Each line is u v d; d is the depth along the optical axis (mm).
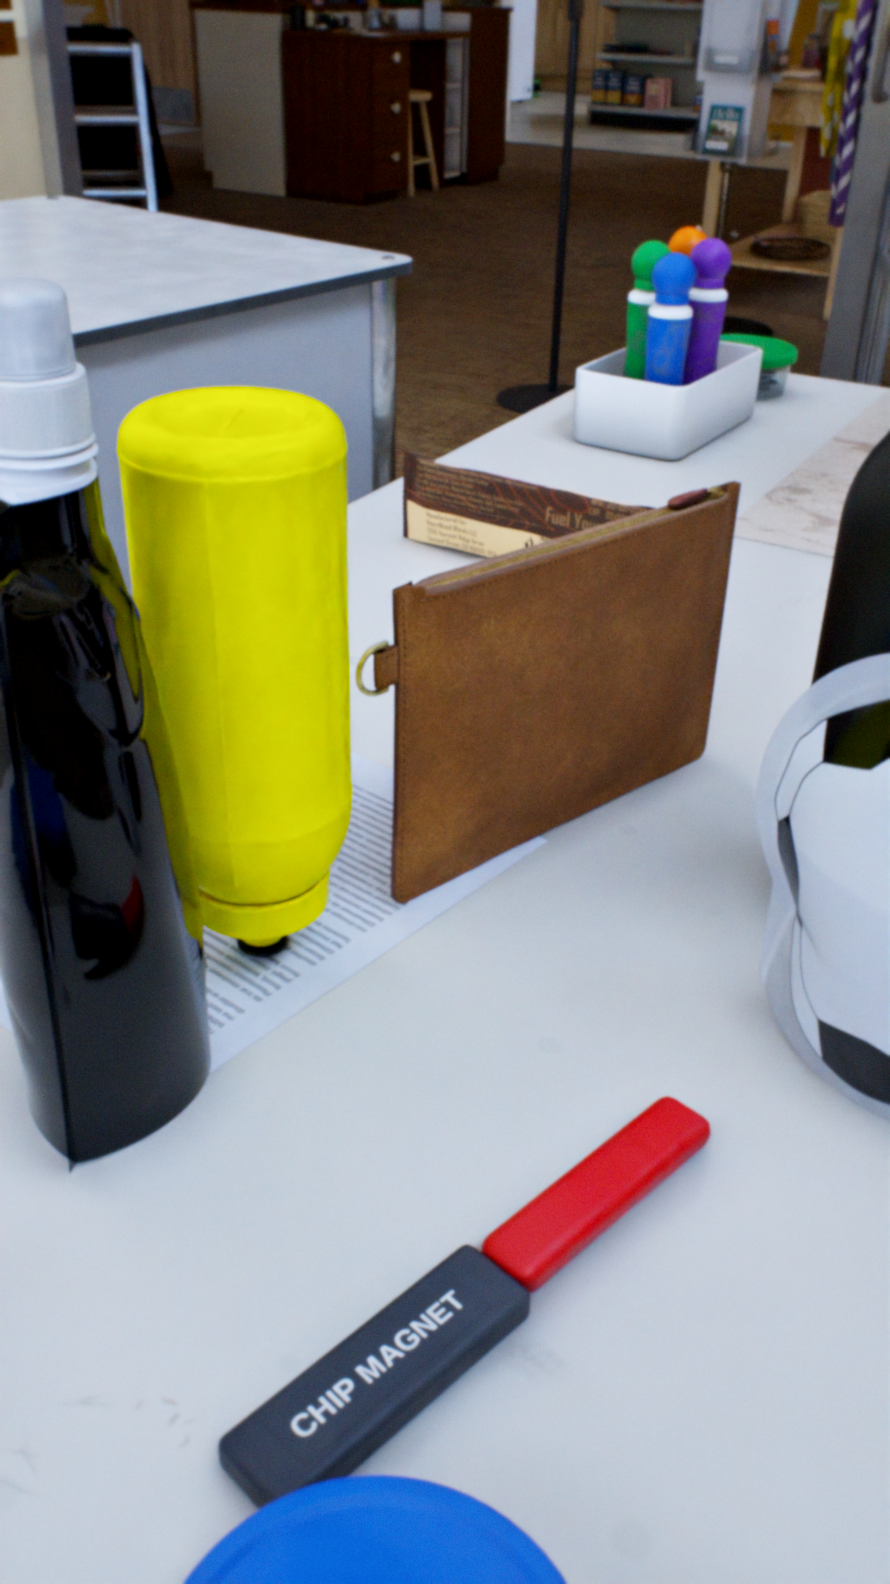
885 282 2055
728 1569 350
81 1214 441
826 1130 481
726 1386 394
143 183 5654
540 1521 359
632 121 10314
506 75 7602
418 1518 319
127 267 1052
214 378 998
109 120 5164
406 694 537
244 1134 472
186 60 9448
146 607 458
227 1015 524
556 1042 517
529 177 7950
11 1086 489
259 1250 431
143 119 5187
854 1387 395
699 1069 506
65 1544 351
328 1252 431
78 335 874
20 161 2788
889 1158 471
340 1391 375
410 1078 498
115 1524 355
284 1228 438
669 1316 414
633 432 1121
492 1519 317
